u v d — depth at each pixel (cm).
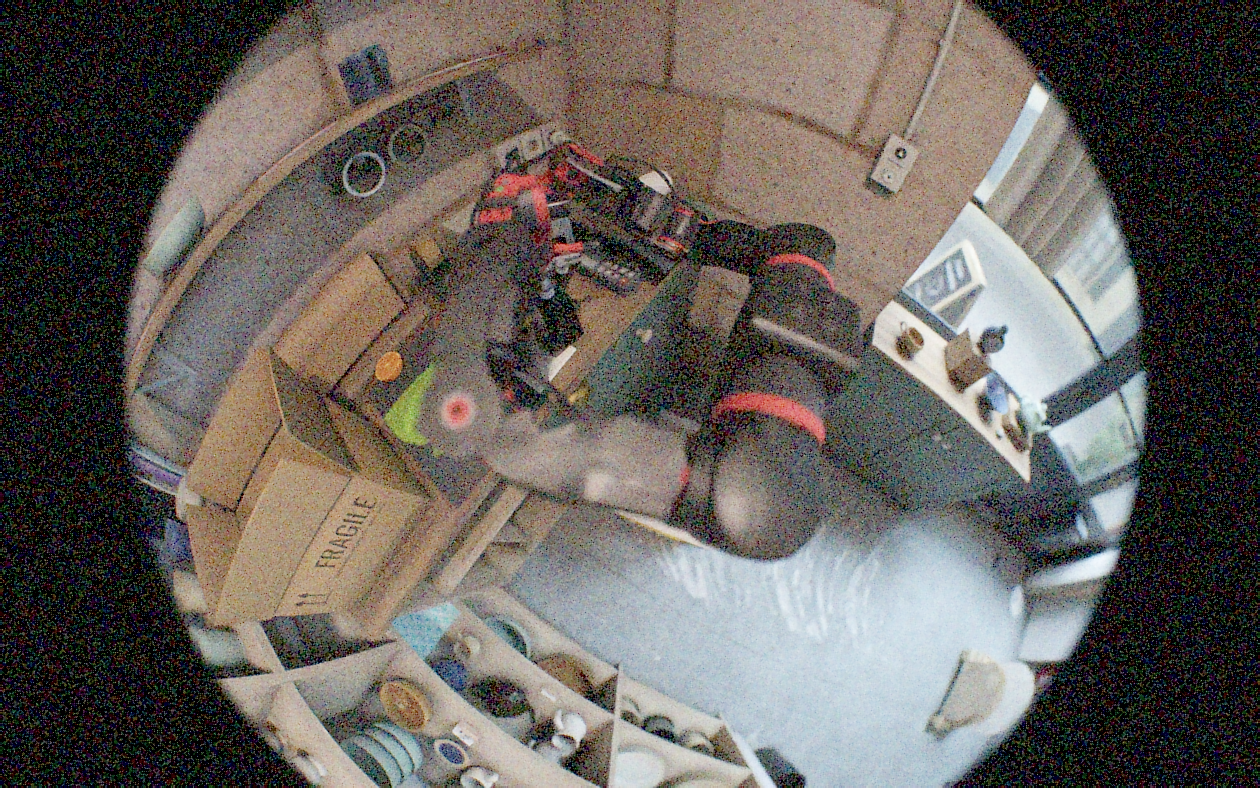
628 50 51.8
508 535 95.5
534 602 110.0
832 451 130.2
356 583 31.8
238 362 31.4
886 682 79.5
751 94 49.1
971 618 84.2
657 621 107.7
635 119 70.6
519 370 26.0
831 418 115.2
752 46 38.7
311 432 23.2
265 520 15.0
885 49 23.4
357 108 24.4
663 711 79.9
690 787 39.9
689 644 102.4
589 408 19.8
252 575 12.9
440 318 19.1
